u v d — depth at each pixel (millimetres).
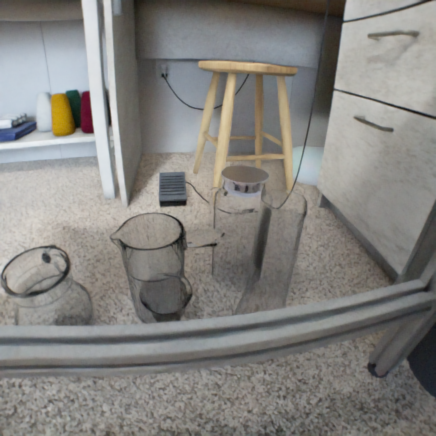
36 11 912
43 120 1053
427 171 442
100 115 787
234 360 255
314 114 1385
